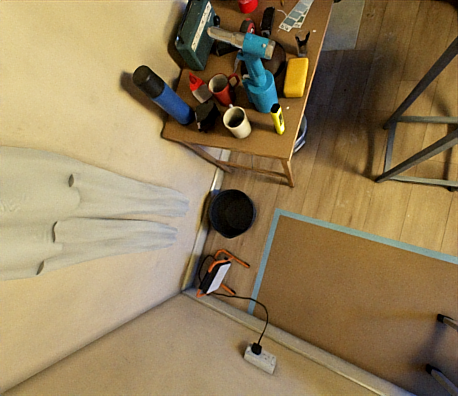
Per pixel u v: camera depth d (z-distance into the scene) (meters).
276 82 0.739
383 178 1.122
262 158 1.508
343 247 1.249
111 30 0.617
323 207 1.321
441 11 1.259
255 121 0.744
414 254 1.130
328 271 1.257
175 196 0.999
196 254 1.490
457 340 1.023
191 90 0.793
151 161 0.893
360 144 1.302
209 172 1.402
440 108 1.188
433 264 1.097
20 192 0.457
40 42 0.483
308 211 1.347
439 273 1.083
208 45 0.823
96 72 0.608
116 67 0.658
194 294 1.429
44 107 0.518
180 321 1.125
